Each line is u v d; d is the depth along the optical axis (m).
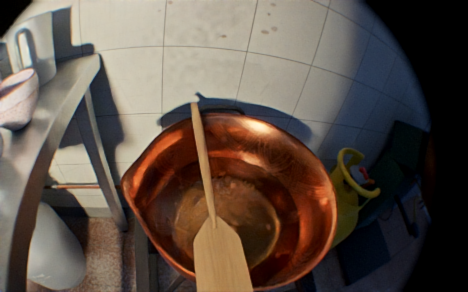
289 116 0.649
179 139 0.466
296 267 0.338
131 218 1.024
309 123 0.679
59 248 0.556
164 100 0.563
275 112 0.633
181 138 0.468
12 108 0.180
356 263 0.880
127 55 0.444
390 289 0.773
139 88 0.522
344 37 0.416
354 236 0.994
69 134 0.593
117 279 0.818
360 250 0.933
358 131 0.729
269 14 0.389
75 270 0.662
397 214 1.177
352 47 0.438
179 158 0.503
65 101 0.277
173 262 0.260
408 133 0.588
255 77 0.533
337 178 0.615
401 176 0.658
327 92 0.578
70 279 0.639
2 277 0.107
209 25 0.411
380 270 0.879
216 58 0.483
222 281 0.245
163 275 0.864
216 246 0.275
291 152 0.472
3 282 0.105
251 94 0.576
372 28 0.366
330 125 0.693
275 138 0.484
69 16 0.321
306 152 0.437
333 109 0.634
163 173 0.476
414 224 0.591
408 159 0.602
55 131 0.252
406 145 0.609
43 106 0.264
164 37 0.424
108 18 0.357
